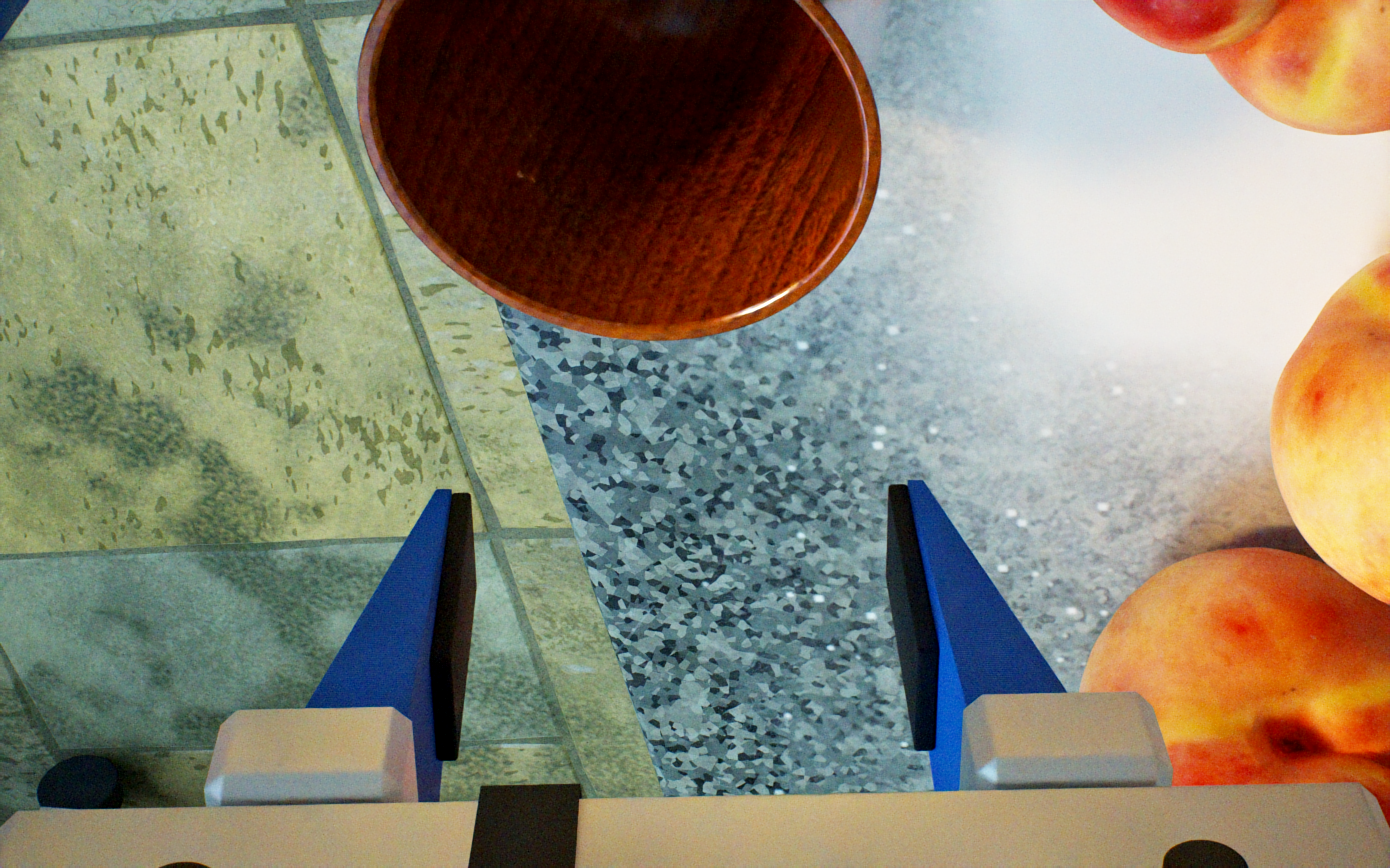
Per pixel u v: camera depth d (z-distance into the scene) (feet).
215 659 6.799
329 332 5.931
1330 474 1.575
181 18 5.393
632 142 1.583
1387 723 1.765
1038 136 1.701
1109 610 1.991
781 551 2.007
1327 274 1.738
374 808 0.618
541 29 1.599
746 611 2.060
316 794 0.645
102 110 5.597
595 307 1.487
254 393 6.106
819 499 1.962
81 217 5.820
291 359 6.010
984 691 0.704
